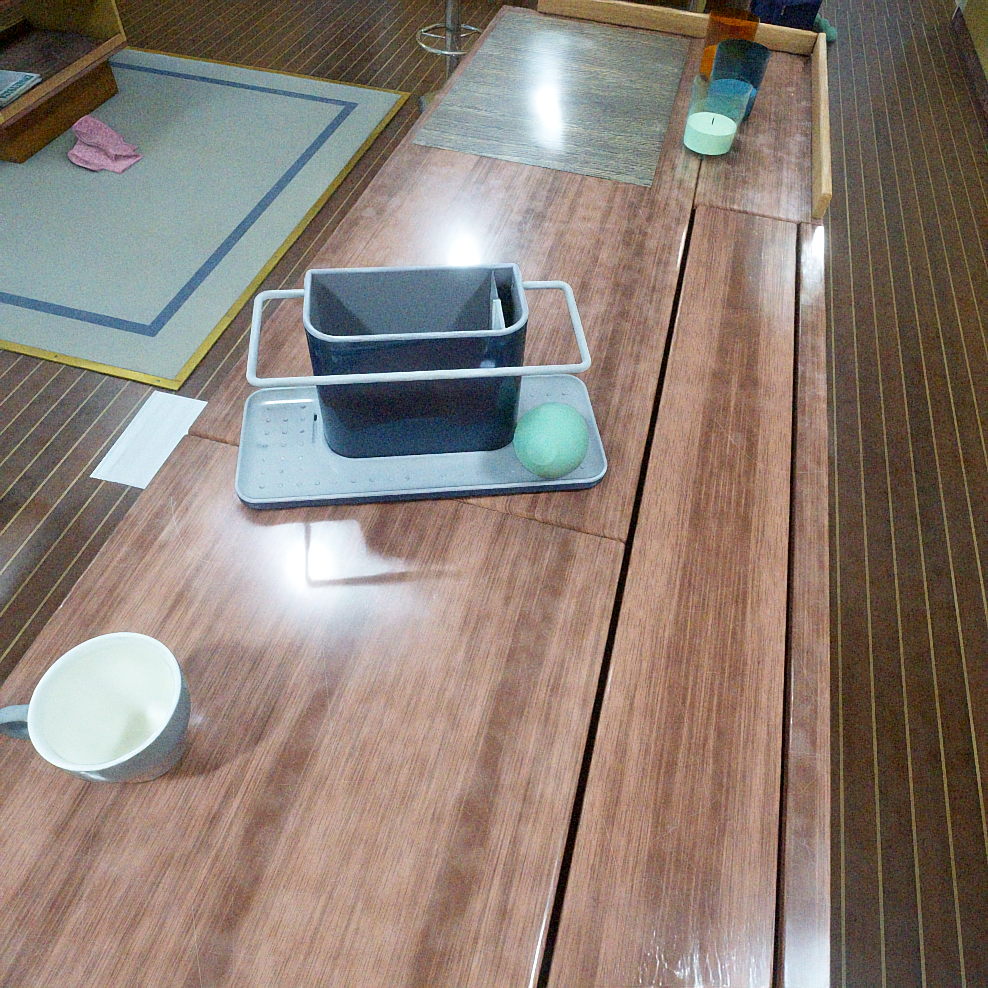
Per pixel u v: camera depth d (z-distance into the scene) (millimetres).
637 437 657
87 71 2575
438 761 473
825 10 3759
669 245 845
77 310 2022
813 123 1035
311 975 398
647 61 1157
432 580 556
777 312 778
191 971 396
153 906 415
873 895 1218
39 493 1643
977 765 1362
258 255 2214
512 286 577
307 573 554
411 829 447
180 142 2606
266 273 2161
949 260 2391
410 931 414
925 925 1193
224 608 533
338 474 600
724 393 697
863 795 1319
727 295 792
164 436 1761
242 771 463
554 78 1101
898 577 1614
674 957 412
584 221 867
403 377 507
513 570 565
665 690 510
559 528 591
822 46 1146
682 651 529
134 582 542
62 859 427
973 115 3081
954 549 1668
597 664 520
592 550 580
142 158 2529
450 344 523
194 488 598
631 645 530
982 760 1368
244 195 2413
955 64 3413
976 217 2568
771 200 917
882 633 1526
